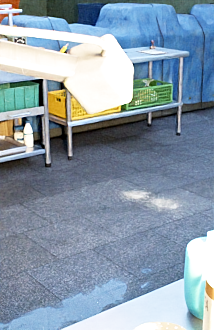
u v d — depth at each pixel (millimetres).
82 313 2489
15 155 4171
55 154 4654
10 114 4048
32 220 3422
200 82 5965
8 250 3055
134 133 5245
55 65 250
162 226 3333
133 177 4126
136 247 3081
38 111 4178
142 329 686
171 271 2833
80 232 3261
